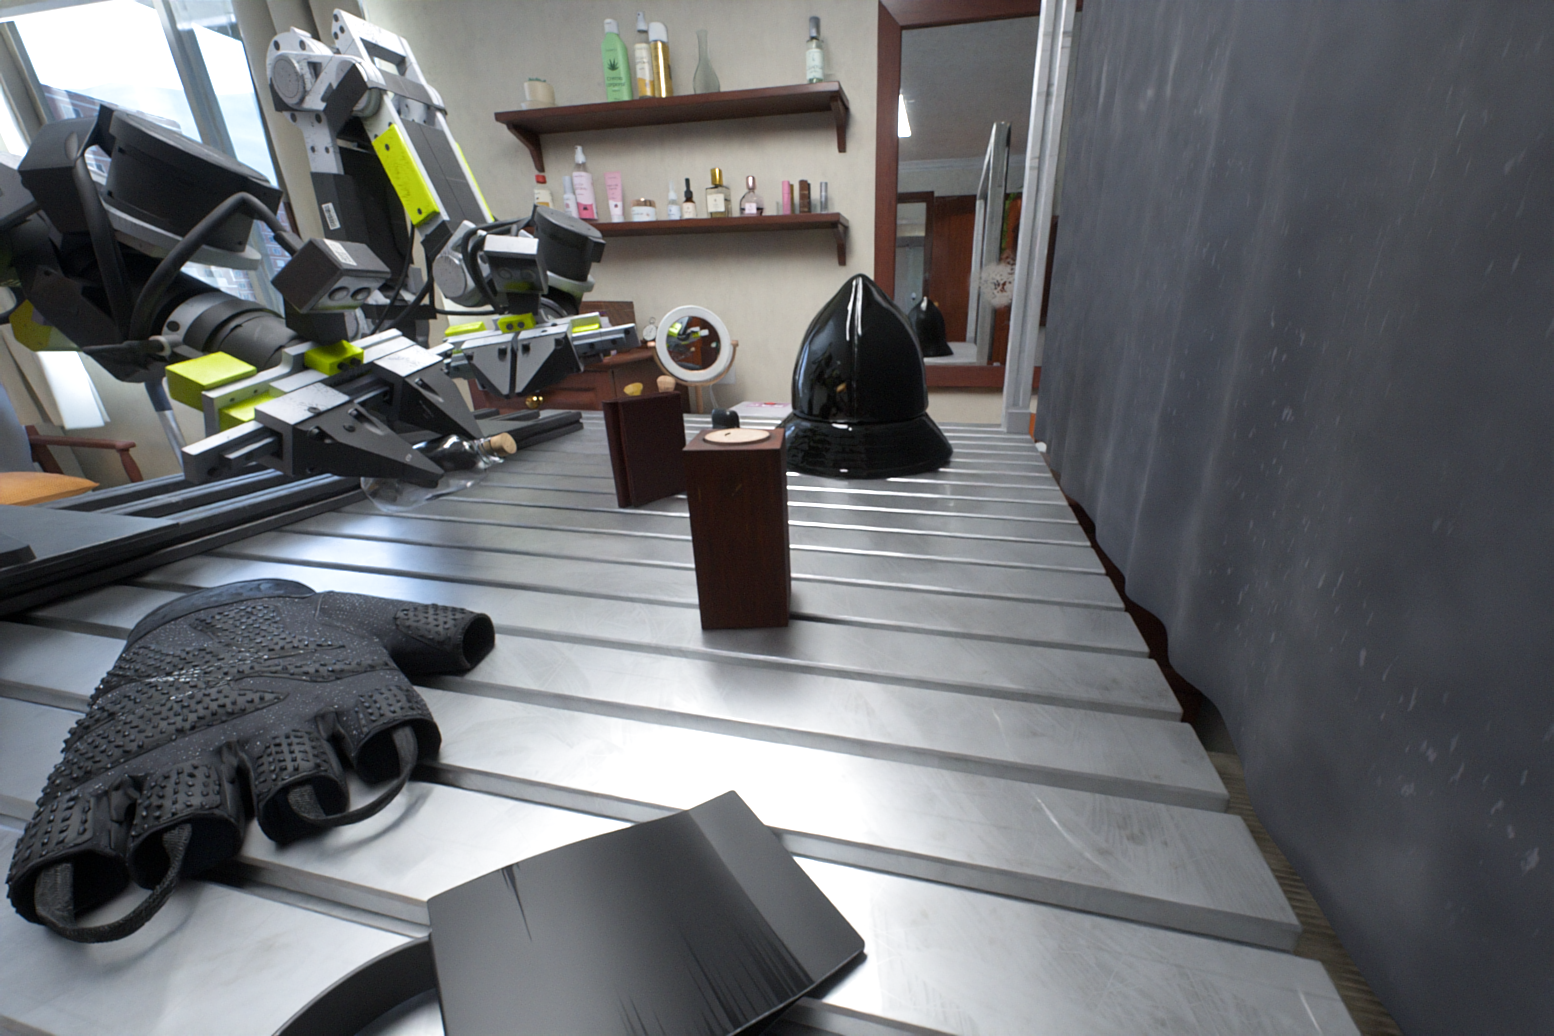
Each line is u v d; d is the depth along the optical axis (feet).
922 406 2.253
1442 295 0.490
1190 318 1.024
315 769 0.694
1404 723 0.510
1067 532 1.602
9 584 1.206
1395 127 0.595
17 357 6.300
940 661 1.024
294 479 1.947
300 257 1.058
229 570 1.415
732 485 1.026
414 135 1.830
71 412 6.355
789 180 4.683
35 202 0.961
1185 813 0.713
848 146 4.507
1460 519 0.468
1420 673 0.496
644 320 5.369
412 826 0.705
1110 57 1.753
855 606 1.216
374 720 0.762
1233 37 0.920
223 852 0.669
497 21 4.722
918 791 0.749
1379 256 0.597
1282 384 0.762
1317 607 0.624
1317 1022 0.504
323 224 1.970
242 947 0.572
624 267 5.230
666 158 4.822
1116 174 1.584
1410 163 0.562
